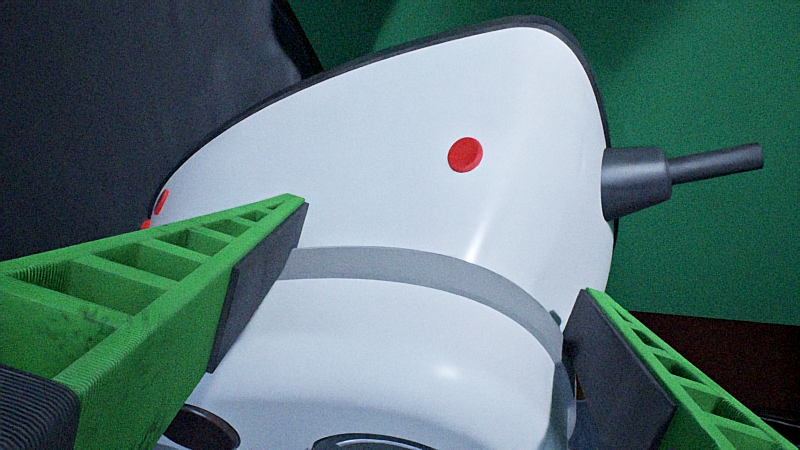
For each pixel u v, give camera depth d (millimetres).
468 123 132
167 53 387
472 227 120
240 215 101
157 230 82
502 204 122
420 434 106
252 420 115
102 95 345
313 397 105
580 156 140
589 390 106
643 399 87
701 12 391
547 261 130
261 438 119
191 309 66
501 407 102
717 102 442
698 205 531
